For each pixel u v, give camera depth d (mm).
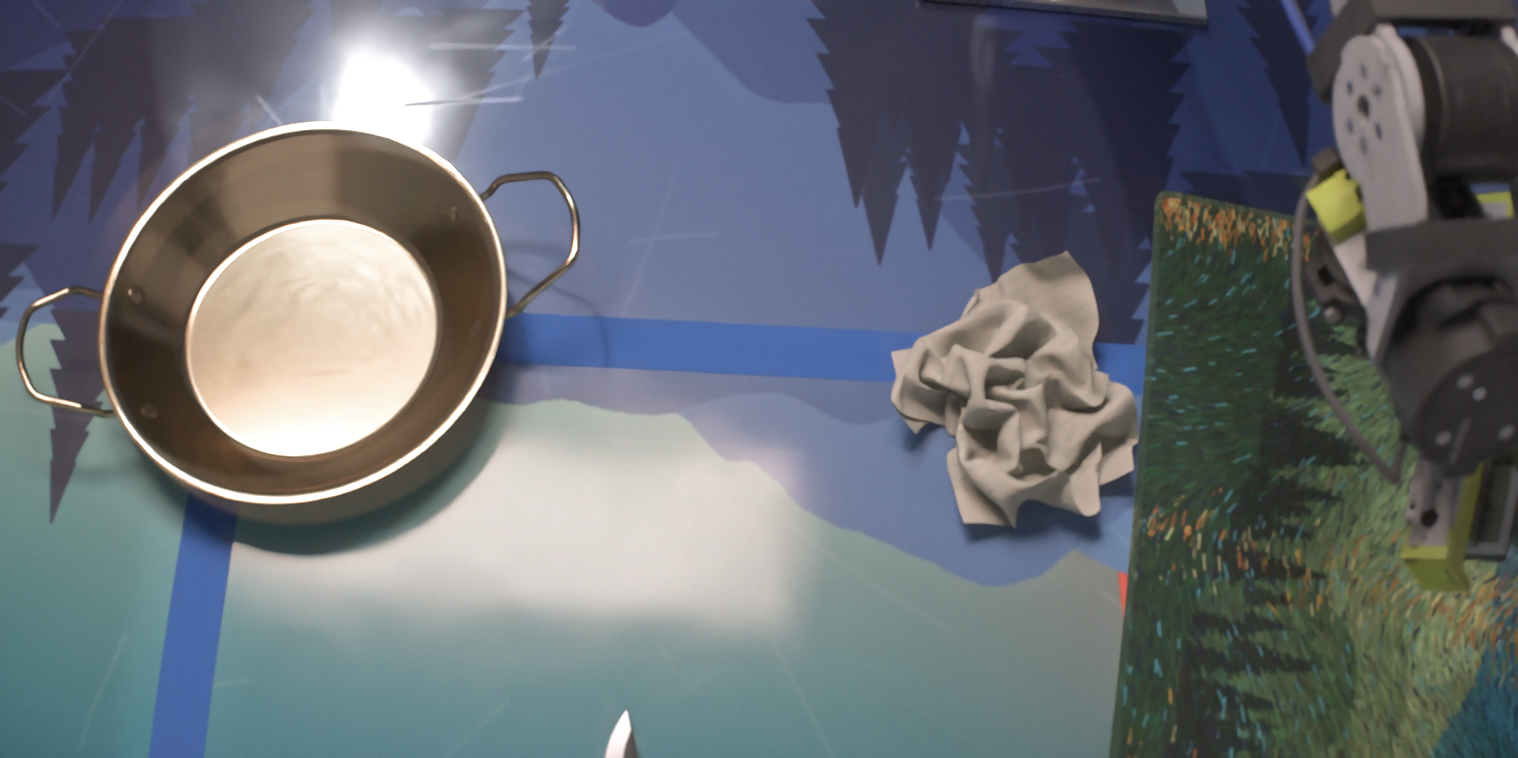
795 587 848
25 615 814
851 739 814
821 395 898
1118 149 981
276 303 904
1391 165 531
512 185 947
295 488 816
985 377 865
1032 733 820
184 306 895
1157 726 821
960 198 958
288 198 921
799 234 942
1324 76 577
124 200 931
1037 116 988
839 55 1000
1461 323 529
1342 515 879
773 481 874
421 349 896
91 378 878
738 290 923
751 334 911
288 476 835
